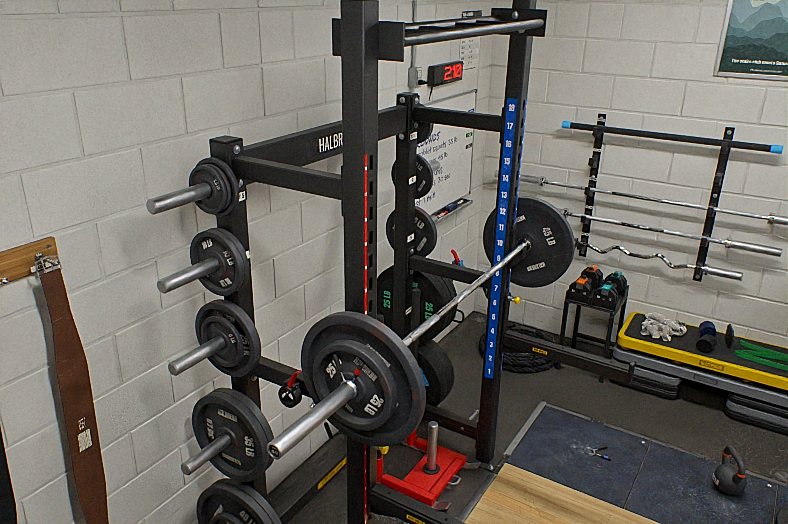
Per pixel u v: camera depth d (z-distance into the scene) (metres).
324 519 3.160
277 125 2.767
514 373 4.355
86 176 2.073
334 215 3.265
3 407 2.011
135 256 2.297
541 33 2.643
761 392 3.797
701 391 4.208
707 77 3.807
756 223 3.920
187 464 2.352
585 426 3.835
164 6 2.181
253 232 2.785
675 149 4.018
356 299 2.050
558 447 3.658
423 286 3.478
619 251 4.402
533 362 4.364
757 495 3.356
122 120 2.139
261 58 2.609
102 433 2.346
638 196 4.134
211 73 2.413
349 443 2.283
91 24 1.981
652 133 3.967
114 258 2.226
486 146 4.653
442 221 4.334
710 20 3.710
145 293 2.369
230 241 2.198
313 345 2.111
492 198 4.761
